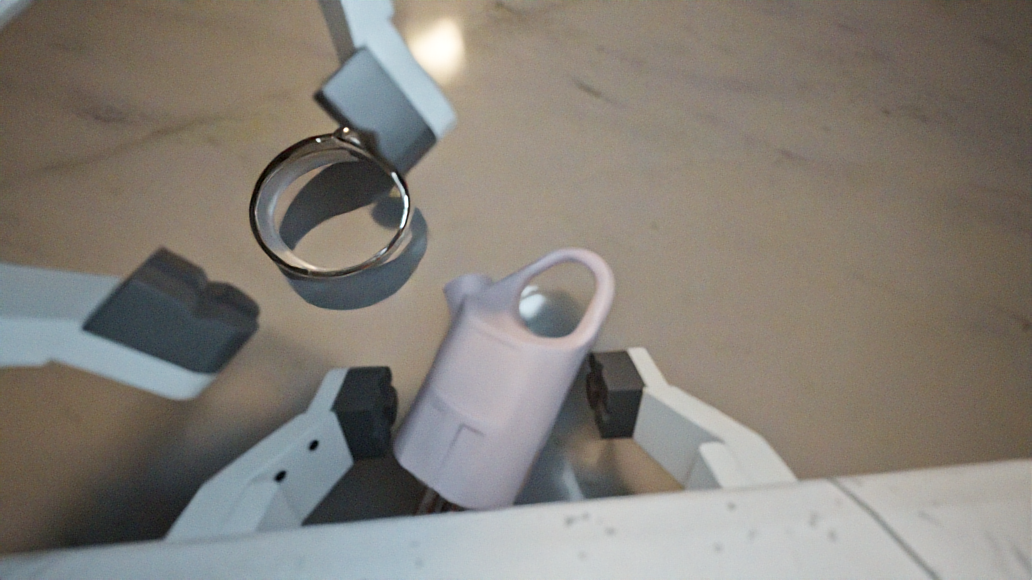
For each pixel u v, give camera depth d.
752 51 0.178
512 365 0.084
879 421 0.167
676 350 0.169
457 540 0.050
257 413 0.165
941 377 0.169
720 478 0.065
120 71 0.175
